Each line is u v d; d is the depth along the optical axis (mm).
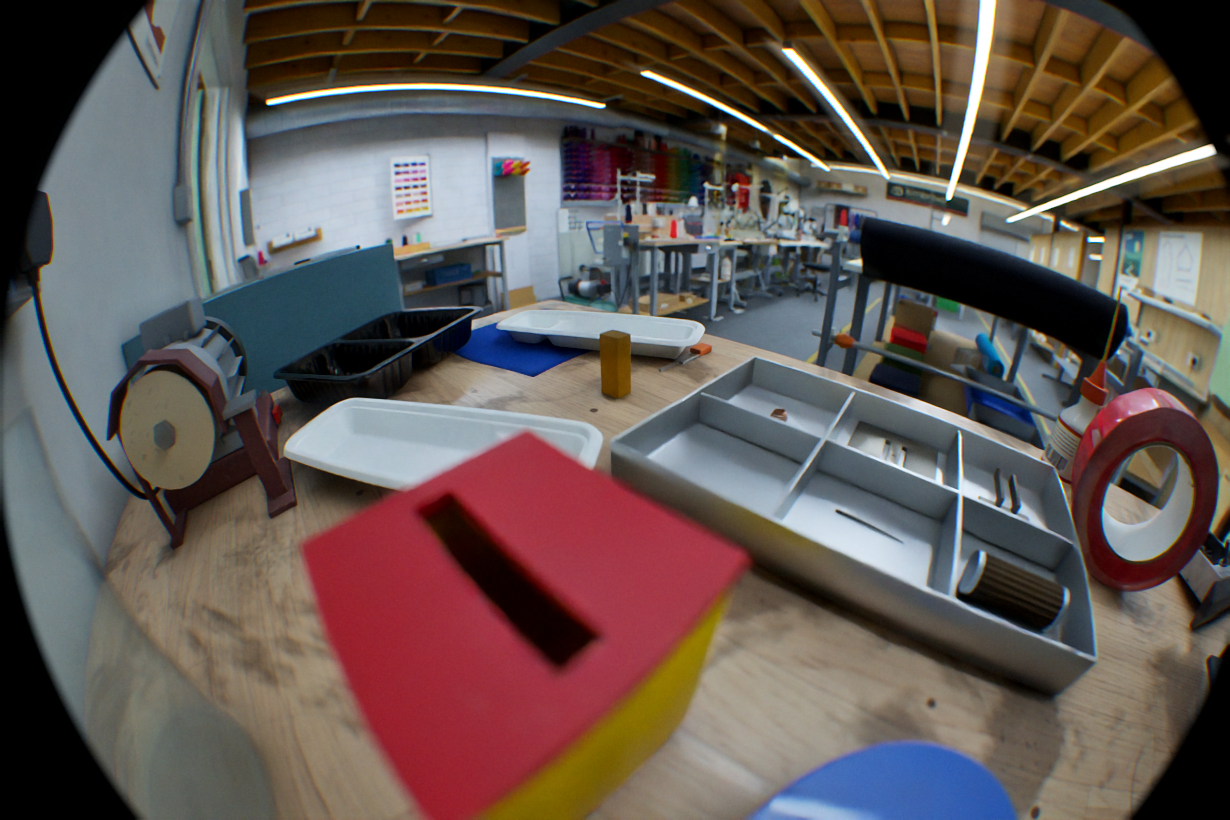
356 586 57
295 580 142
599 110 3605
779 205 7119
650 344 390
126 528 119
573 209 4163
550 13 1603
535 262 4278
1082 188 1527
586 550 70
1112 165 1085
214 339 184
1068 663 65
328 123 1971
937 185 6650
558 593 62
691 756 96
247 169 1573
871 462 201
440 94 2335
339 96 1718
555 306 614
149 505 151
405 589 59
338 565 61
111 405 72
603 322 463
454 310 452
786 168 7678
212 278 974
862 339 3427
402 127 2505
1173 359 773
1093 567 111
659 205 5448
